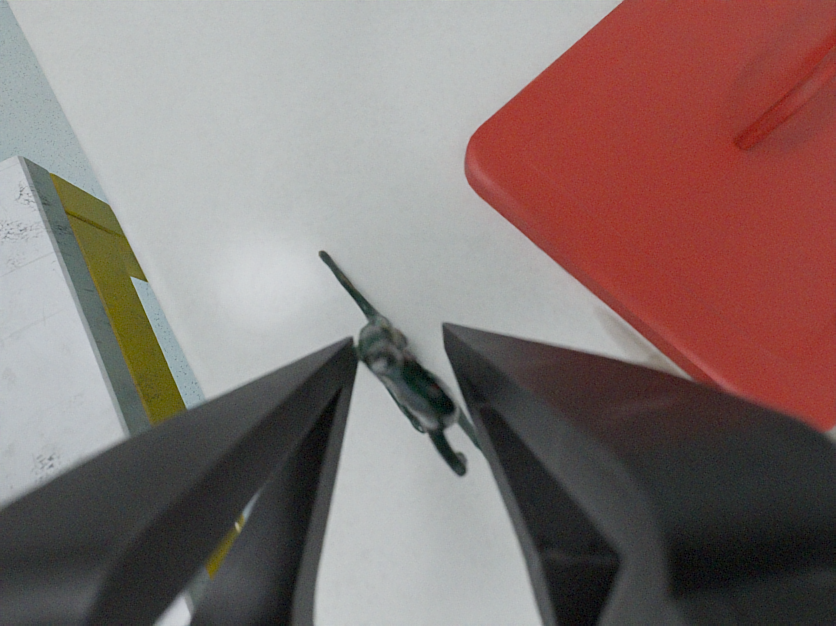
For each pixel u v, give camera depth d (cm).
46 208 19.1
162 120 16.9
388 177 16.0
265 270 14.9
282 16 18.6
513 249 15.1
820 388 12.2
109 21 18.5
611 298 13.7
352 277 14.8
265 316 14.4
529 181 14.5
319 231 15.4
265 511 6.2
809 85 12.6
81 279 18.5
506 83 17.4
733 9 16.9
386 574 12.0
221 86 17.4
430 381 7.3
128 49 18.1
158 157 16.4
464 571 12.0
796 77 15.9
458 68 17.6
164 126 16.8
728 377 12.4
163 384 19.9
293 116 16.9
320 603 11.8
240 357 13.9
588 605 5.1
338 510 12.5
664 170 14.7
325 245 15.2
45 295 17.5
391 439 13.1
